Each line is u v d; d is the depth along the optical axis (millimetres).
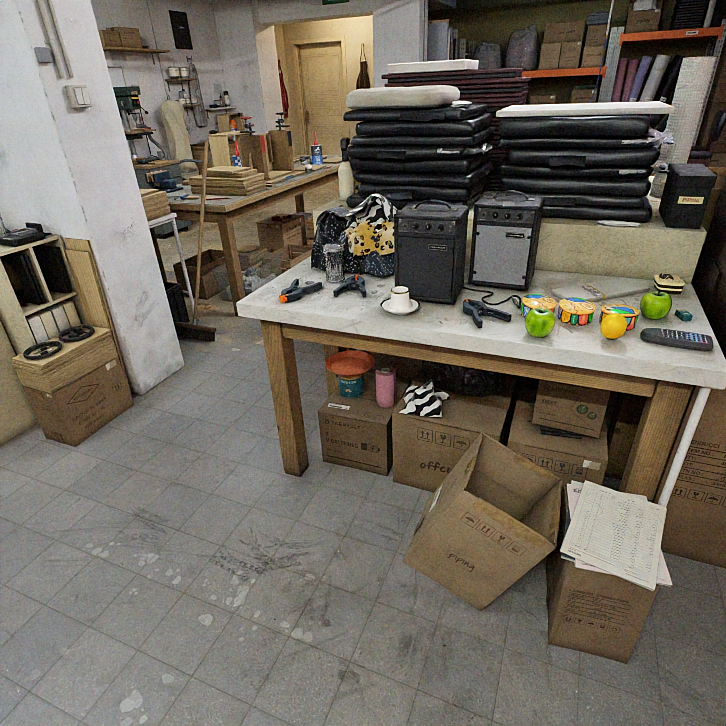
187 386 2715
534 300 1430
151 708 1297
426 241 1473
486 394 1860
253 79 6552
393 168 1952
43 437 2358
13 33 1846
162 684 1349
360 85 7655
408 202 1968
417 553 1482
